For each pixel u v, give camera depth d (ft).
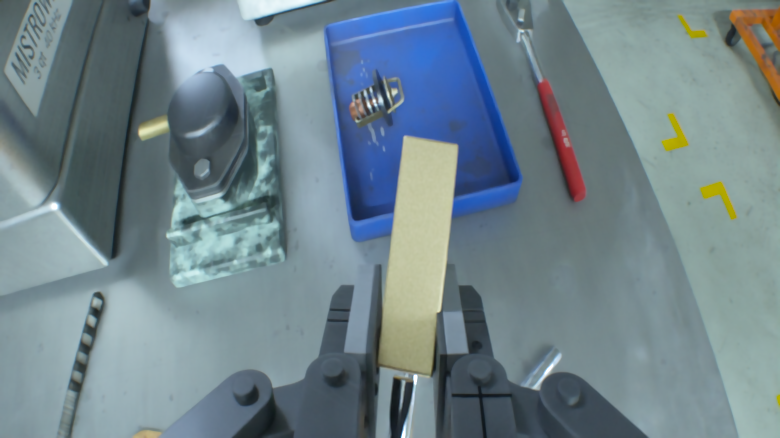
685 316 0.929
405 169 0.379
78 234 0.894
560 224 1.048
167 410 0.904
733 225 4.248
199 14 1.448
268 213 1.001
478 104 1.196
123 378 0.934
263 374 0.296
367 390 0.331
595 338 0.928
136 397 0.916
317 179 1.132
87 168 0.949
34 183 0.761
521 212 1.066
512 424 0.256
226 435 0.252
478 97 1.207
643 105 4.985
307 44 1.339
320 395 0.281
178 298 1.014
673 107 4.966
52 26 0.822
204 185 0.933
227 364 0.946
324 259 1.041
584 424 0.250
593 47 5.406
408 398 0.363
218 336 0.973
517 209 1.070
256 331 0.975
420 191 0.374
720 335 3.759
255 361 0.947
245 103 1.043
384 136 1.165
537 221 1.054
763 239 4.146
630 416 0.850
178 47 1.384
